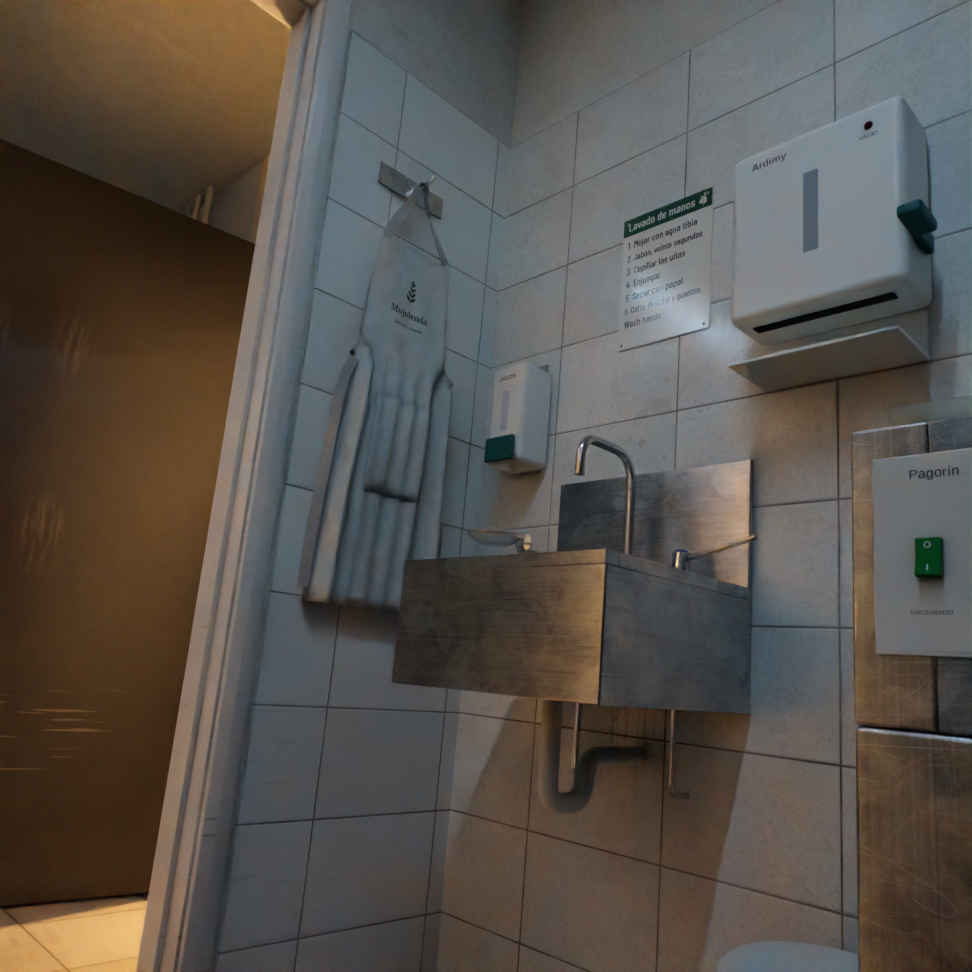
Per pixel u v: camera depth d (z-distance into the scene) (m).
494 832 1.605
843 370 1.265
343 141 1.668
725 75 1.602
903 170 1.174
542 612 1.105
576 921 1.429
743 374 1.314
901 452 0.696
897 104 1.200
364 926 1.526
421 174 1.818
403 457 1.634
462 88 1.954
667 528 1.449
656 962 1.307
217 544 1.451
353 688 1.559
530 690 1.090
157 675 2.337
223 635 1.388
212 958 1.324
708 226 1.548
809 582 1.263
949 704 0.629
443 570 1.270
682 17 1.731
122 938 1.912
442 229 1.849
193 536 2.450
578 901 1.435
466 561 1.236
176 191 3.460
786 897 1.186
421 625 1.278
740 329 1.338
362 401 1.559
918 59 1.321
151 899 1.368
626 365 1.623
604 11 1.917
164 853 1.346
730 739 1.299
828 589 1.240
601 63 1.885
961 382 1.168
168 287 2.489
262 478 1.449
